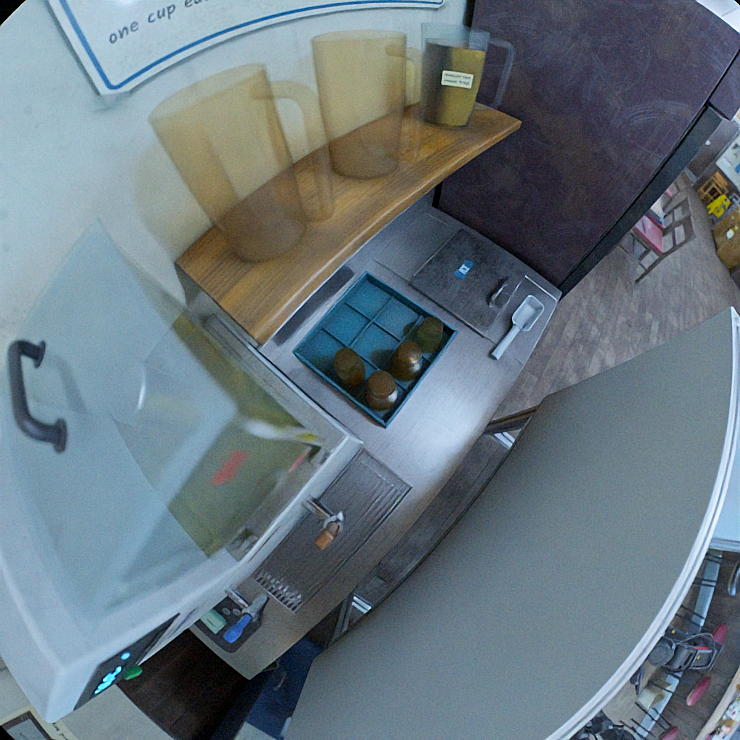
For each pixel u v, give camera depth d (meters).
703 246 2.108
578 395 0.595
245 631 0.511
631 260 1.889
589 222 0.537
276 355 0.713
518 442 0.769
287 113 0.280
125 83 0.093
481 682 0.198
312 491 0.416
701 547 0.119
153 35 0.071
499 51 0.302
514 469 0.663
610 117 0.284
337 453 0.364
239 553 0.306
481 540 0.531
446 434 0.667
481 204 0.751
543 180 0.539
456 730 0.143
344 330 0.733
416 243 0.820
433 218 0.852
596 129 0.330
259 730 0.404
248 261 0.299
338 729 0.234
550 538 0.344
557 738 0.073
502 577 0.367
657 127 0.223
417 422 0.676
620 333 1.674
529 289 0.777
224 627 0.509
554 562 0.295
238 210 0.327
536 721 0.101
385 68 0.312
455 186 0.754
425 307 0.758
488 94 0.421
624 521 0.233
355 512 0.619
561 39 0.202
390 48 0.275
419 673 0.288
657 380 0.324
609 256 1.883
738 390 0.159
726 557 0.864
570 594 0.223
